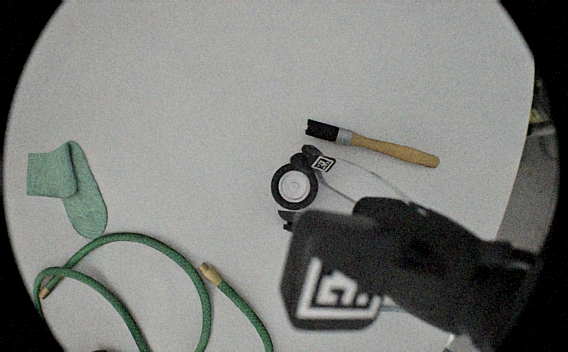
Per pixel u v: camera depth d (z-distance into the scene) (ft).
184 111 1.132
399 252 0.351
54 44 1.144
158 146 1.123
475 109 1.146
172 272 1.099
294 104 1.137
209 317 1.058
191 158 1.122
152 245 1.063
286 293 0.363
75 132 1.123
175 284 1.096
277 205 1.116
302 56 1.148
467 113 1.144
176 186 1.116
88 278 1.037
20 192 1.106
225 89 1.138
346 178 1.125
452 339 3.470
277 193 0.971
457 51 1.159
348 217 0.382
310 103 1.138
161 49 1.144
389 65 1.150
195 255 1.103
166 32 1.149
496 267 0.325
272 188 0.972
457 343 3.467
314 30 1.155
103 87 1.134
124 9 1.154
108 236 1.065
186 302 1.093
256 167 1.123
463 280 0.327
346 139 1.063
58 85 1.133
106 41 1.145
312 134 1.075
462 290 0.322
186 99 1.134
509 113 1.148
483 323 0.282
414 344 1.092
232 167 1.122
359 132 1.134
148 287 1.094
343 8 1.162
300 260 0.335
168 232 1.107
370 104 1.141
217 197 1.116
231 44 1.148
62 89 1.132
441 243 0.385
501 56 1.162
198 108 1.133
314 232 0.321
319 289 0.334
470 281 0.326
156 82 1.137
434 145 1.135
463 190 1.127
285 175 0.990
